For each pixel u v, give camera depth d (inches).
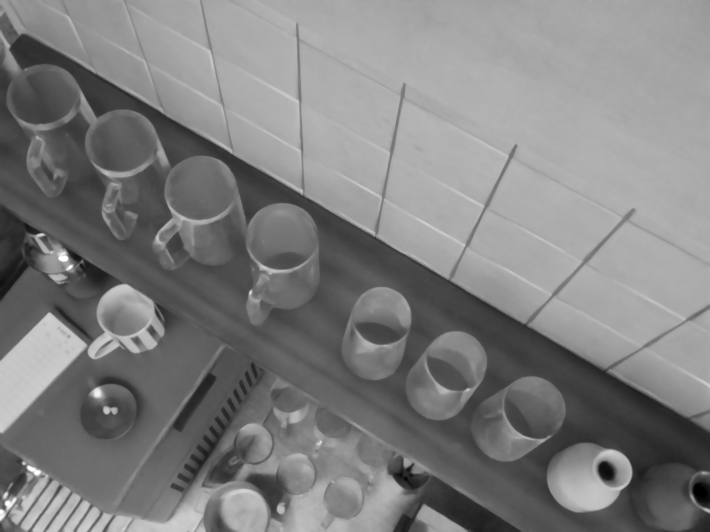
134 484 48.51
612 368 36.27
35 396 48.65
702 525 34.79
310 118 31.66
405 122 27.90
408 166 30.53
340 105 29.44
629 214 25.31
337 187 35.99
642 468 35.45
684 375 32.75
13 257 63.02
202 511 60.60
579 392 36.42
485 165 27.39
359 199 35.76
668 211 23.92
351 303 37.32
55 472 47.63
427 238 35.27
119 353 50.06
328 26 25.52
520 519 34.53
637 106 20.83
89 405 48.39
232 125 36.61
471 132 26.13
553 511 34.69
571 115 22.59
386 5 23.00
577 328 34.60
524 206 28.28
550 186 26.28
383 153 30.77
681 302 27.98
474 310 37.46
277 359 36.32
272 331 36.73
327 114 30.59
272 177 39.36
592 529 34.53
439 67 24.09
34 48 40.97
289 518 64.93
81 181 38.70
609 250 27.67
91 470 47.74
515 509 34.65
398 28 23.59
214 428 61.60
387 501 65.67
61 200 38.37
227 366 54.34
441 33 22.69
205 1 28.50
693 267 25.75
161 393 49.36
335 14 24.76
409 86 25.86
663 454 35.69
